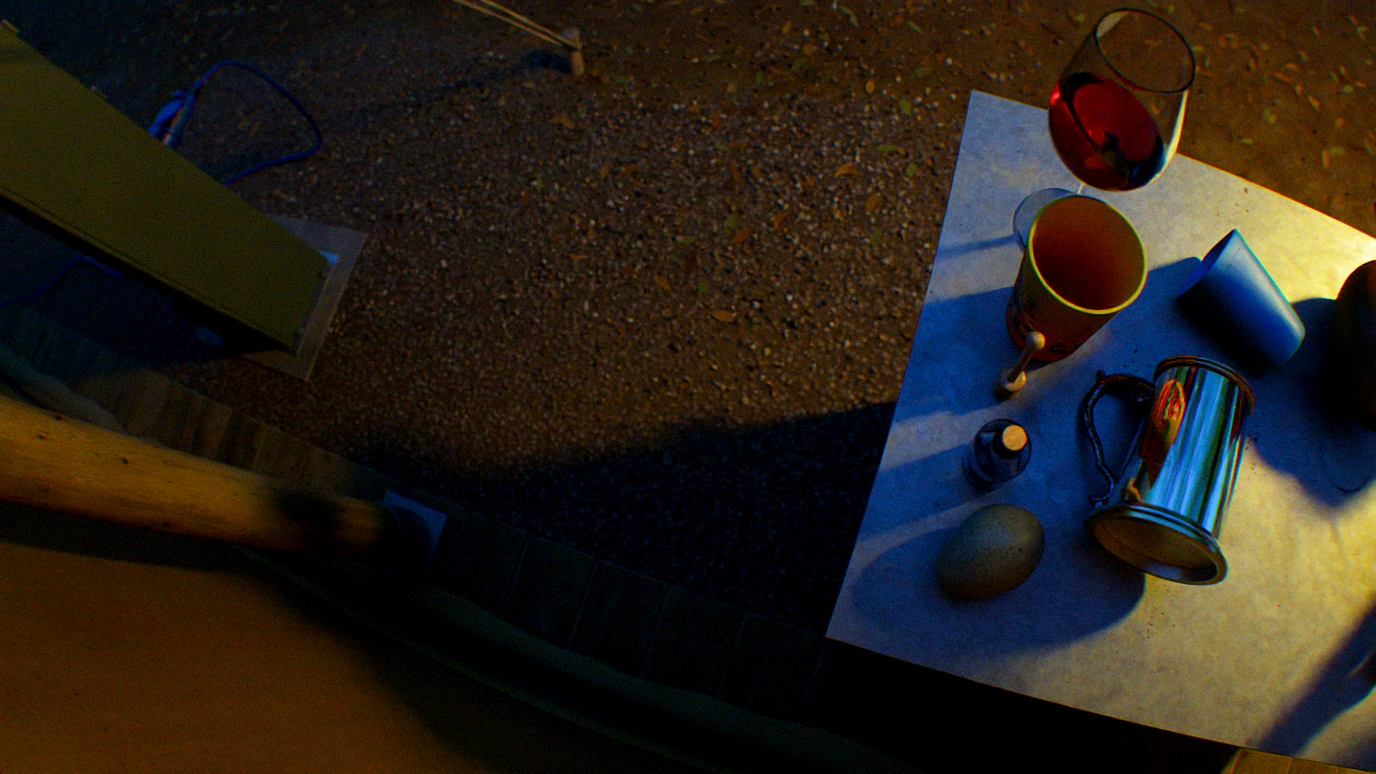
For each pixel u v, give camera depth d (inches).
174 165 45.20
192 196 47.82
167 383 66.78
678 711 50.22
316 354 62.74
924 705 47.18
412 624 54.88
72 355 72.17
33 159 33.64
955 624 20.34
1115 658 19.07
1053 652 19.54
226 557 52.11
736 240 56.98
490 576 55.21
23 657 20.40
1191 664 18.45
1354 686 16.69
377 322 62.03
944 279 22.55
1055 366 21.28
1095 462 20.43
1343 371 17.13
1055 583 19.96
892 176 55.62
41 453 23.91
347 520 46.67
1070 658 19.39
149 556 41.72
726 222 57.42
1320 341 19.33
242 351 64.84
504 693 49.42
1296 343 17.84
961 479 21.20
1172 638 18.77
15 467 22.60
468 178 63.40
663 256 57.88
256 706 29.05
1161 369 18.83
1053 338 19.21
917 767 46.18
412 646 51.58
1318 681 17.14
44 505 25.01
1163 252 21.21
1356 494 18.03
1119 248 17.76
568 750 41.46
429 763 31.65
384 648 48.42
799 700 49.01
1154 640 18.90
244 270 55.36
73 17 96.00
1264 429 19.33
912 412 21.91
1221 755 41.30
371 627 52.01
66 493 25.58
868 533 21.43
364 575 57.24
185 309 59.80
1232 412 16.82
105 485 27.59
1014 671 19.67
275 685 32.65
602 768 40.06
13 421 22.62
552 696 52.19
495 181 62.73
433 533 56.65
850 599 21.12
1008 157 22.96
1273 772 39.80
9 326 77.90
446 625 54.33
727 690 50.08
